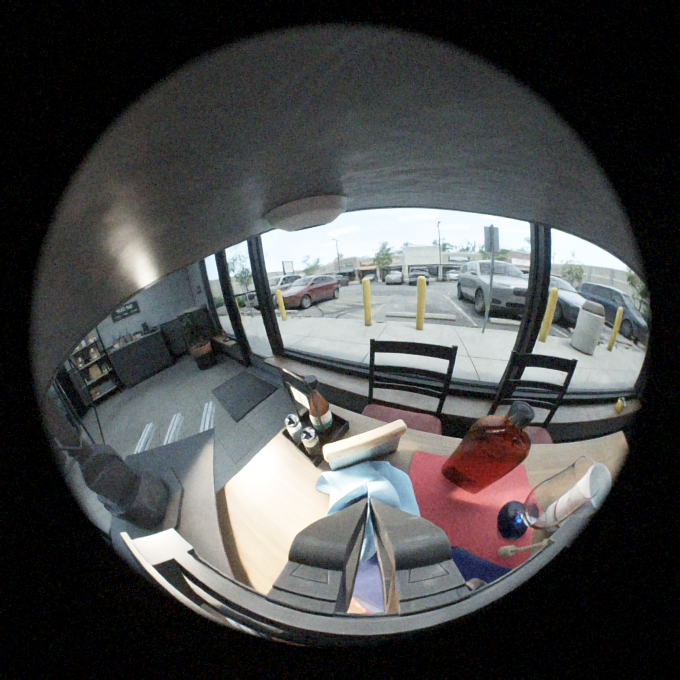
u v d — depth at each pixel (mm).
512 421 93
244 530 111
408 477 194
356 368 1002
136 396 1210
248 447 889
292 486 208
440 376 551
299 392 258
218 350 2657
